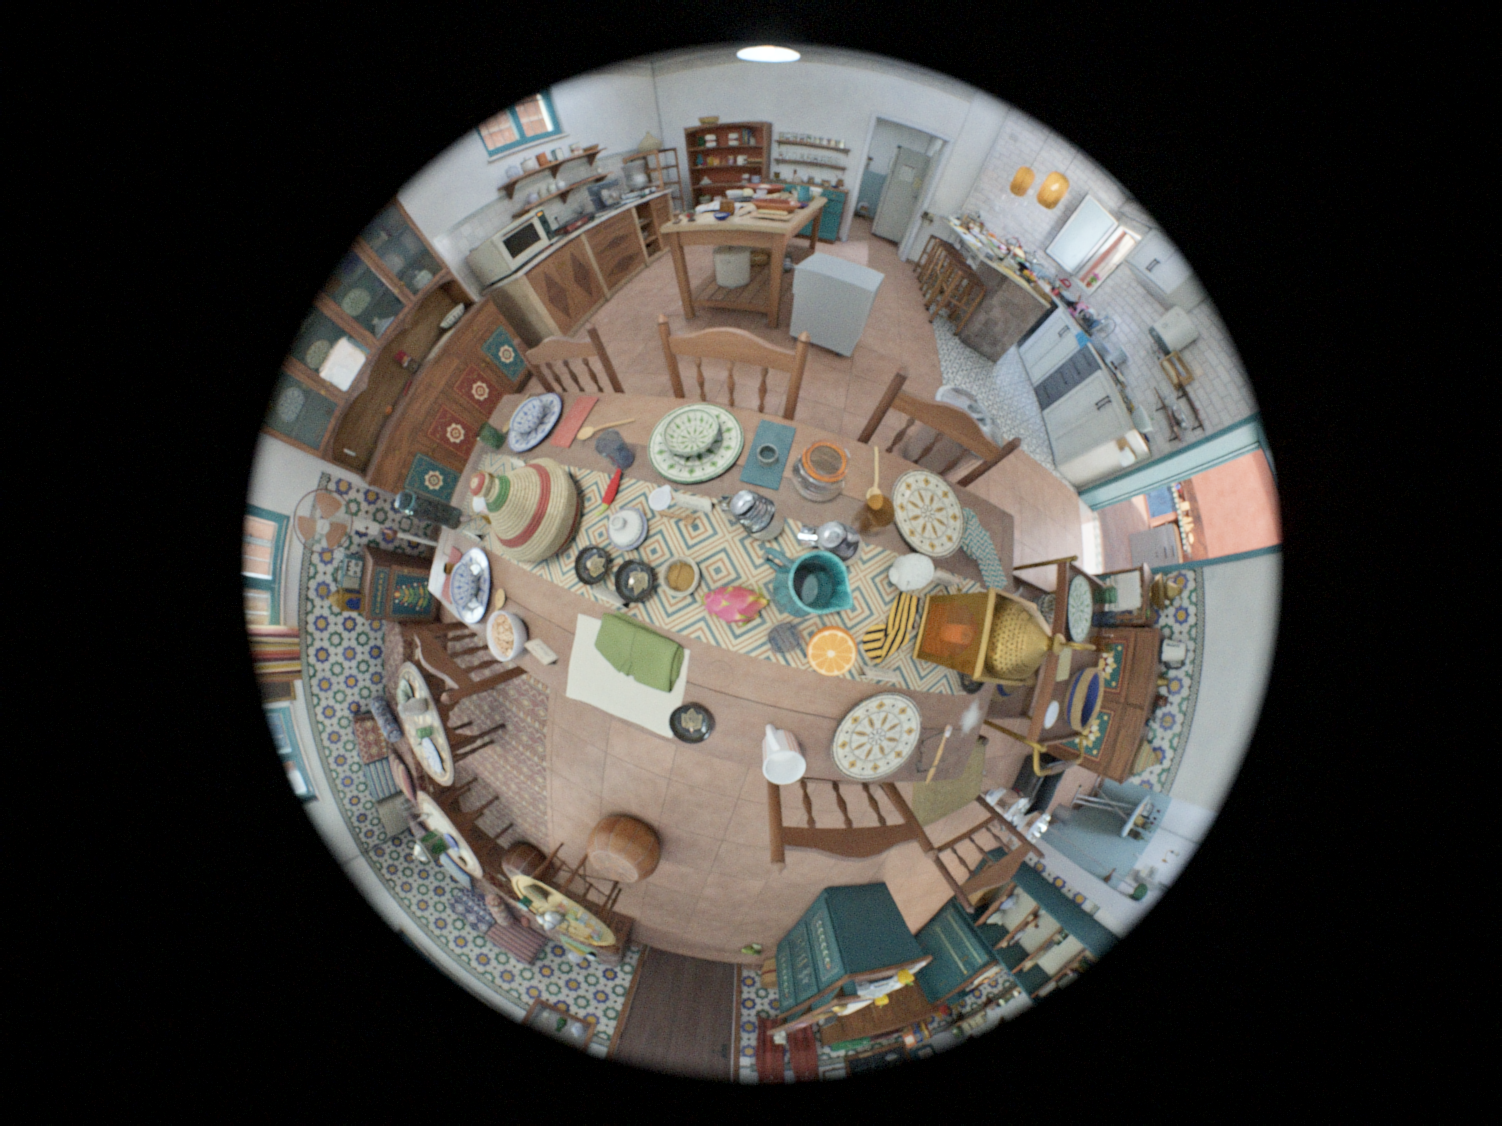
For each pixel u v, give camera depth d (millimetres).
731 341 518
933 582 570
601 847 757
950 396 945
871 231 2164
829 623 550
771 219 781
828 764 501
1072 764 351
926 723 519
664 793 1102
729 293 1417
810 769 498
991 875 317
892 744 503
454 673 394
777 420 621
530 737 1092
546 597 536
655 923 825
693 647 535
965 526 596
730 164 977
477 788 938
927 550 563
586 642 525
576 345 533
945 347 1679
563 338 504
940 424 547
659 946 729
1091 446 1078
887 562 573
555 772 1070
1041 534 1419
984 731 1191
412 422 624
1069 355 1085
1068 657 475
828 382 1507
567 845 952
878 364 1566
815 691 529
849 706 525
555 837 954
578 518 555
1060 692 472
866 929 574
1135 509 1653
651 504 572
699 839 1051
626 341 1550
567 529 506
